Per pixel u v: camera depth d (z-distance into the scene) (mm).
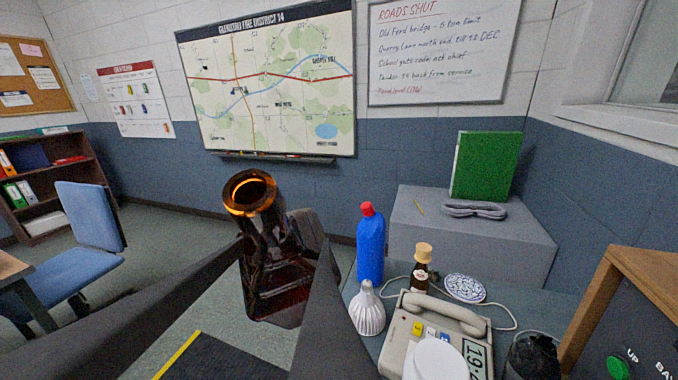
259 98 1821
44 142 2545
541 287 944
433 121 1433
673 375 259
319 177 1903
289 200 2120
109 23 2149
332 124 1672
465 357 457
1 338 1431
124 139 2743
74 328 81
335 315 86
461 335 499
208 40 1801
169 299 103
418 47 1309
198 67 1932
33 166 2382
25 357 69
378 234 615
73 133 2714
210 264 135
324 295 99
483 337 508
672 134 504
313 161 1734
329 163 1820
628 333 315
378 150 1634
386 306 621
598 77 863
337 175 1835
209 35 1782
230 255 158
